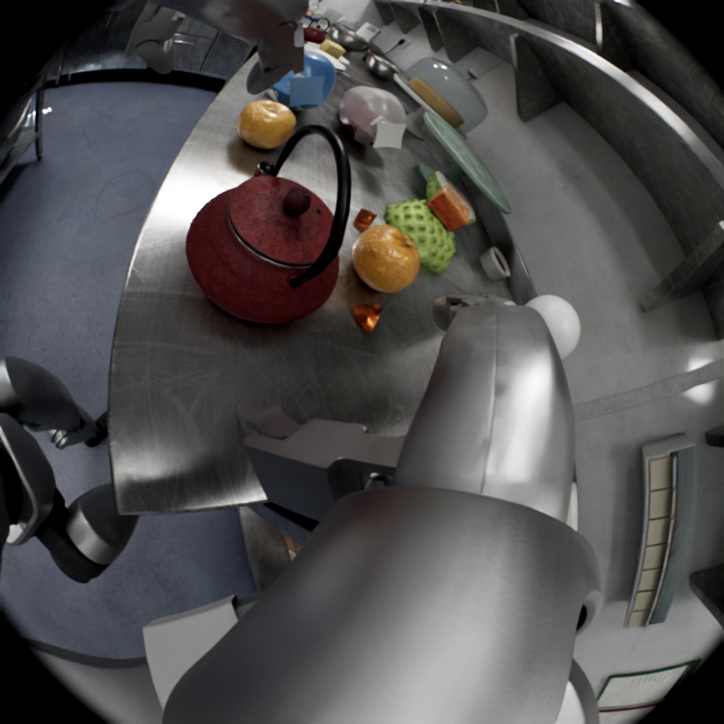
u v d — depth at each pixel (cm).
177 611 53.0
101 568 15.0
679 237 25.9
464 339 6.7
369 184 33.8
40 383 19.1
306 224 15.3
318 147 29.3
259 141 20.5
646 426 34.8
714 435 19.5
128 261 77.5
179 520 69.4
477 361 5.8
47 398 20.2
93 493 20.9
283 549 72.8
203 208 13.7
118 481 9.9
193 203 16.9
